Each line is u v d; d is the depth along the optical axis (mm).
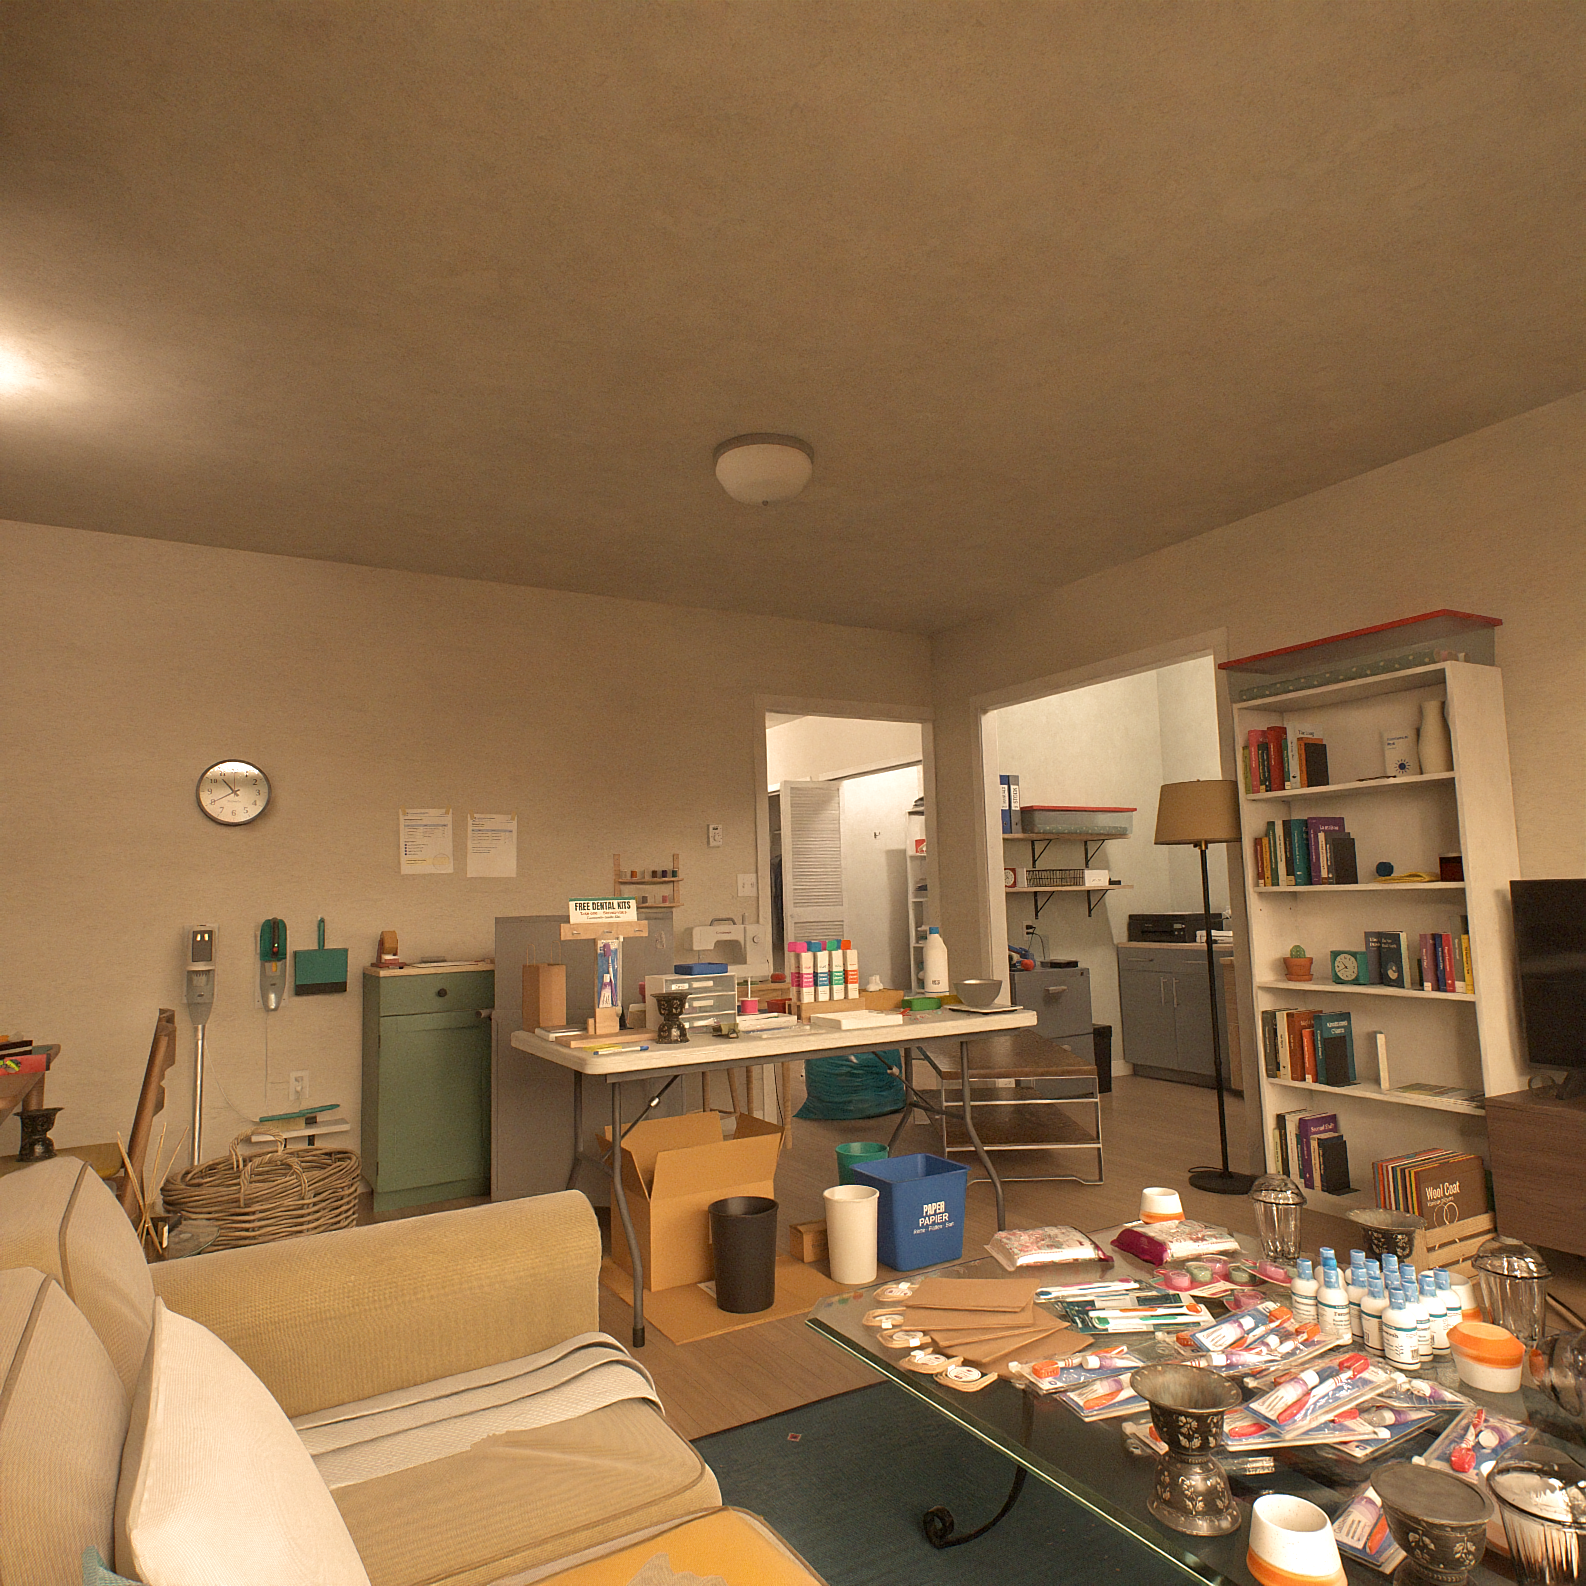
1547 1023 3176
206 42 1851
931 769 6052
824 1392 2465
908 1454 2173
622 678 5143
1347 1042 3749
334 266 2478
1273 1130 3844
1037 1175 4166
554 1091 3825
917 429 3411
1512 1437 1360
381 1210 4068
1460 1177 3087
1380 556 3846
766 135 2093
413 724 4636
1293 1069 3779
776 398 3172
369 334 2768
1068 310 2748
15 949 3877
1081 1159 4514
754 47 1882
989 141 2130
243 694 4319
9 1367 750
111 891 4035
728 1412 2384
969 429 3423
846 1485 2067
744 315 2722
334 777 4457
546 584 4930
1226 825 4044
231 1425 777
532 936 3902
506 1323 1709
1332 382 3195
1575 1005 3116
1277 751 3858
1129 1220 3672
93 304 2616
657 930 3885
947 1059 4440
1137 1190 4033
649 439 3426
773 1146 3280
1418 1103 3406
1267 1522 1077
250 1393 859
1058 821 6476
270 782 4336
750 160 2161
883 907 8671
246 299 2603
